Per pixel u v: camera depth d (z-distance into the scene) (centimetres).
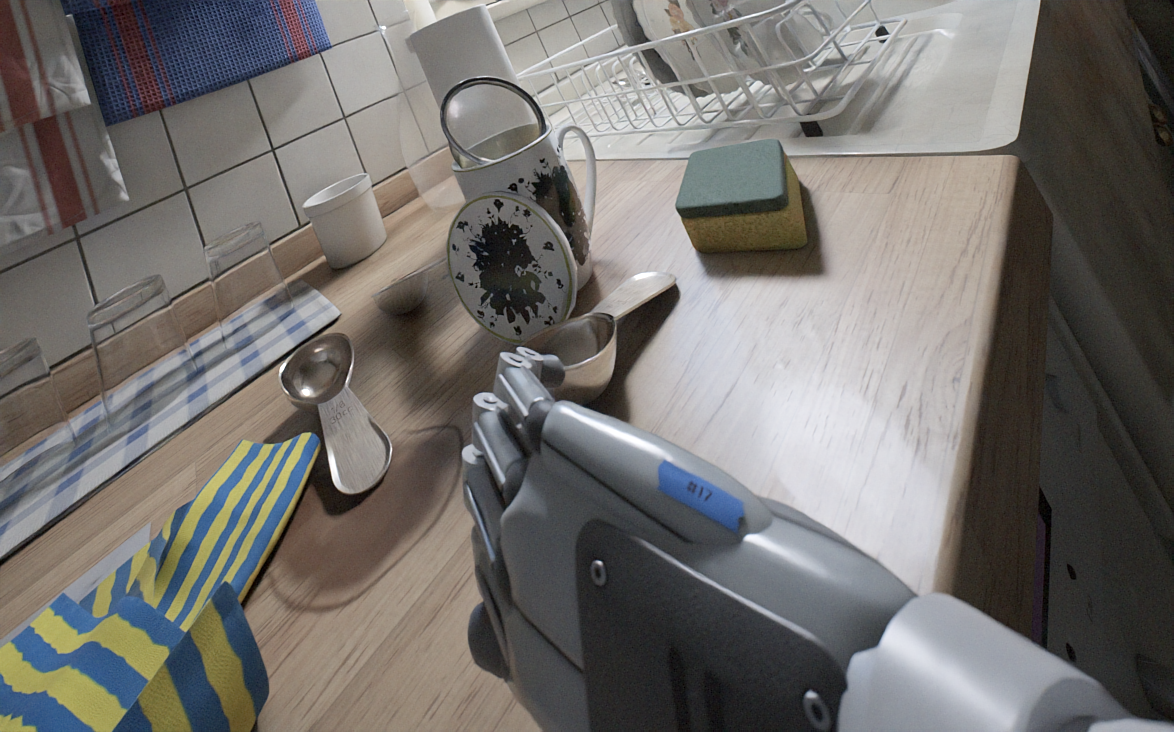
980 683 5.1
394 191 68.5
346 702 15.0
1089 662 18.1
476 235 30.2
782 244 26.7
